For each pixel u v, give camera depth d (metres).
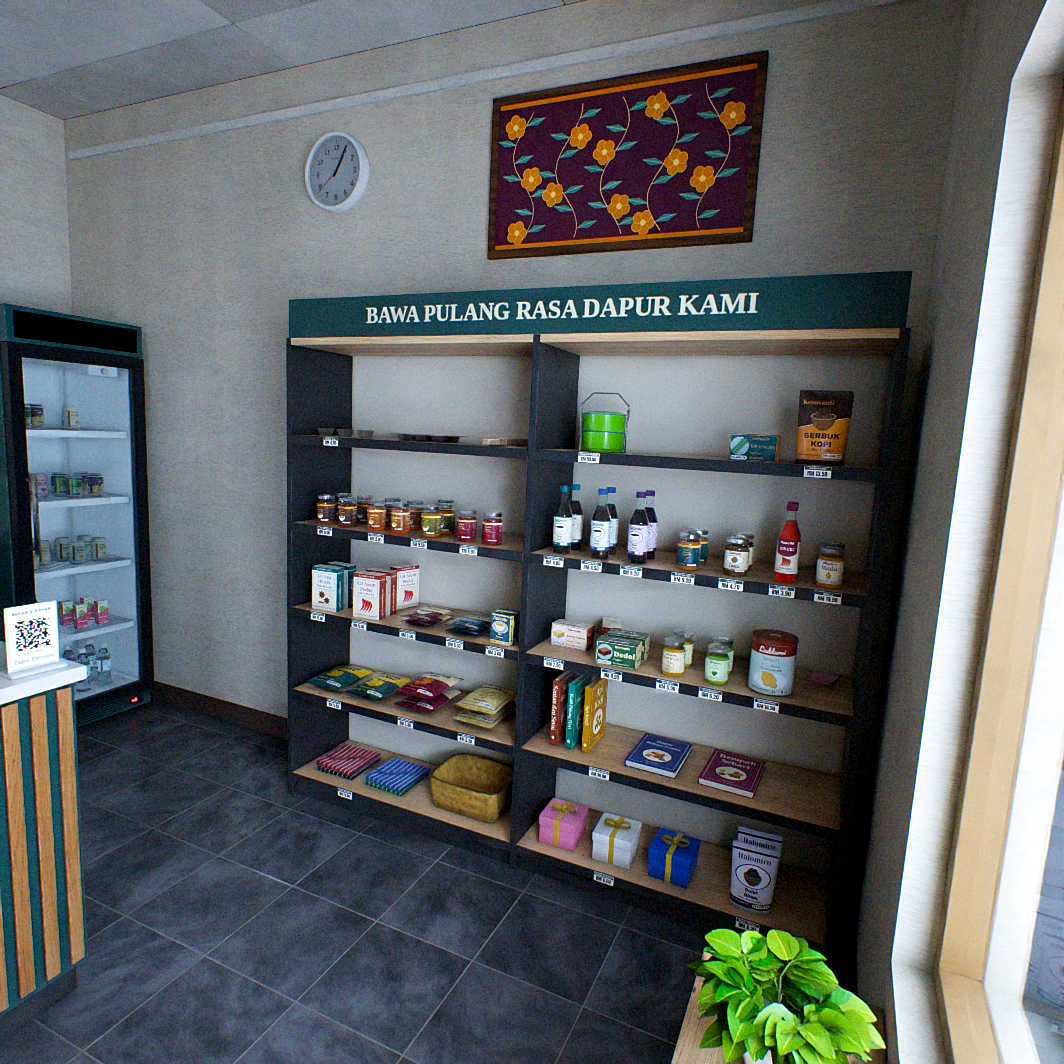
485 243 2.583
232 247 3.111
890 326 1.741
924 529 1.494
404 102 2.661
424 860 2.436
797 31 2.073
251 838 2.514
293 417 2.615
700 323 1.936
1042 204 1.044
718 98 2.172
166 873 2.300
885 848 1.546
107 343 3.170
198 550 3.423
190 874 2.301
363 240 2.810
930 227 1.987
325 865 2.382
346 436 2.587
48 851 1.689
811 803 2.066
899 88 1.981
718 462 1.954
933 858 1.208
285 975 1.901
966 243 1.342
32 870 1.671
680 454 2.351
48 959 1.717
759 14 2.111
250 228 3.054
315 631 2.850
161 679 3.652
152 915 2.104
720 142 2.184
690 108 2.210
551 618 2.476
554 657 2.252
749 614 2.313
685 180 2.241
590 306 2.065
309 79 2.835
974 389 1.106
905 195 2.004
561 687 2.361
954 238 1.550
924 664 1.264
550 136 2.415
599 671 2.180
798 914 2.103
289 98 2.887
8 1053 1.632
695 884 2.221
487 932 2.101
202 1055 1.651
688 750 2.330
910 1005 1.157
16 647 1.618
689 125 2.217
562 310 2.104
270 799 2.779
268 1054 1.662
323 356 2.727
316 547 2.804
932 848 1.207
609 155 2.336
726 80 2.156
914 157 1.984
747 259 2.203
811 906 2.142
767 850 2.084
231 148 3.049
